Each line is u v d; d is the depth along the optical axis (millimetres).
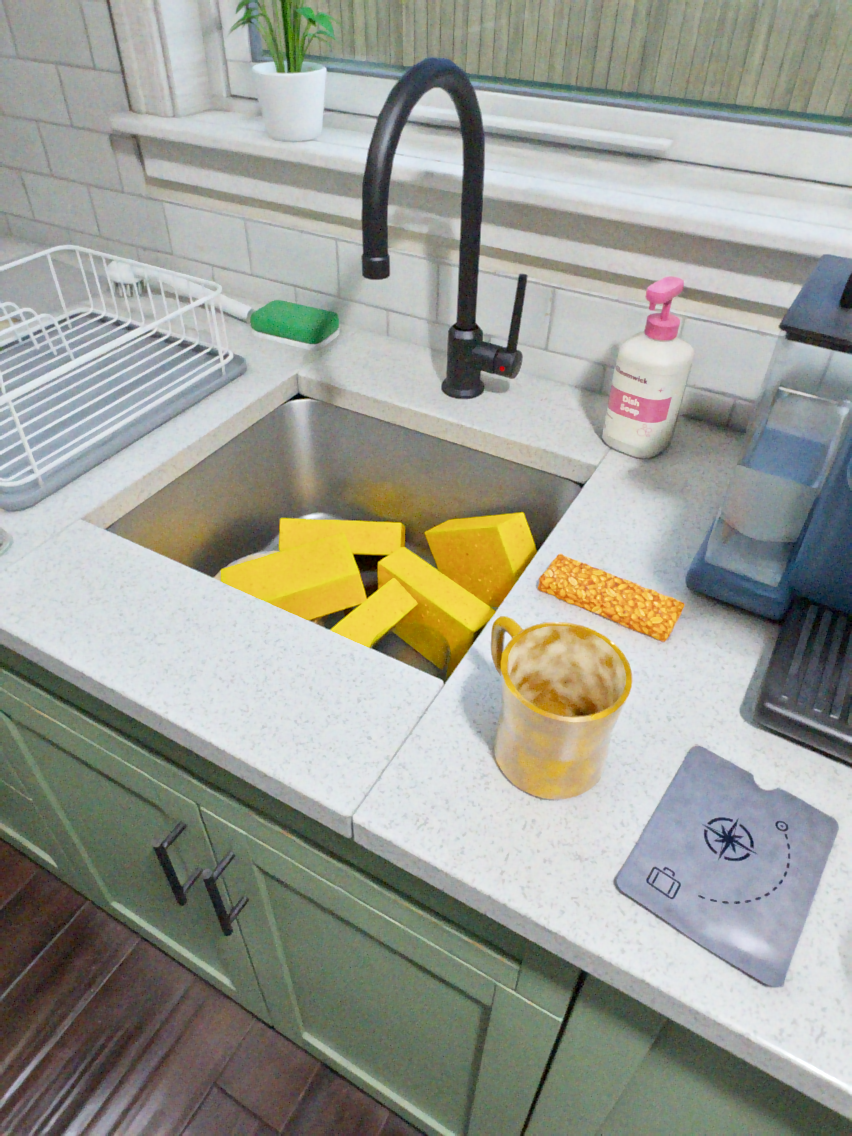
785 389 537
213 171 1041
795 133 766
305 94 907
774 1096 507
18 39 1079
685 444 861
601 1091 632
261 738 555
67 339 1031
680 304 846
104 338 1035
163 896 1033
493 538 831
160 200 1120
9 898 1372
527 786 517
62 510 753
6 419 875
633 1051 557
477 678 600
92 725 743
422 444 939
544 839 499
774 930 451
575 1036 594
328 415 992
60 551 707
